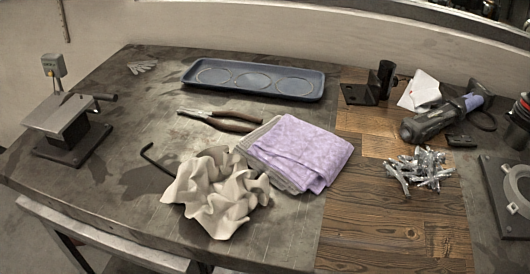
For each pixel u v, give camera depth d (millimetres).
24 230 1403
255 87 789
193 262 507
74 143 596
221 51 964
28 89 1343
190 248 453
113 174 559
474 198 501
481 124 683
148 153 606
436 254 418
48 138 586
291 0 894
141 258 480
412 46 818
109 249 501
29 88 1336
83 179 545
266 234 468
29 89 1341
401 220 476
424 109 706
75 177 548
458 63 801
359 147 620
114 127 670
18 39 1165
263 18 887
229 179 503
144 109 724
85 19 1024
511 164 549
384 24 806
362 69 880
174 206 507
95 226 510
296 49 920
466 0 2275
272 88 785
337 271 412
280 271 431
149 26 987
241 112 713
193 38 978
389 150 611
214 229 468
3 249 1277
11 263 1222
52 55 577
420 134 600
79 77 1200
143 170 570
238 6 882
